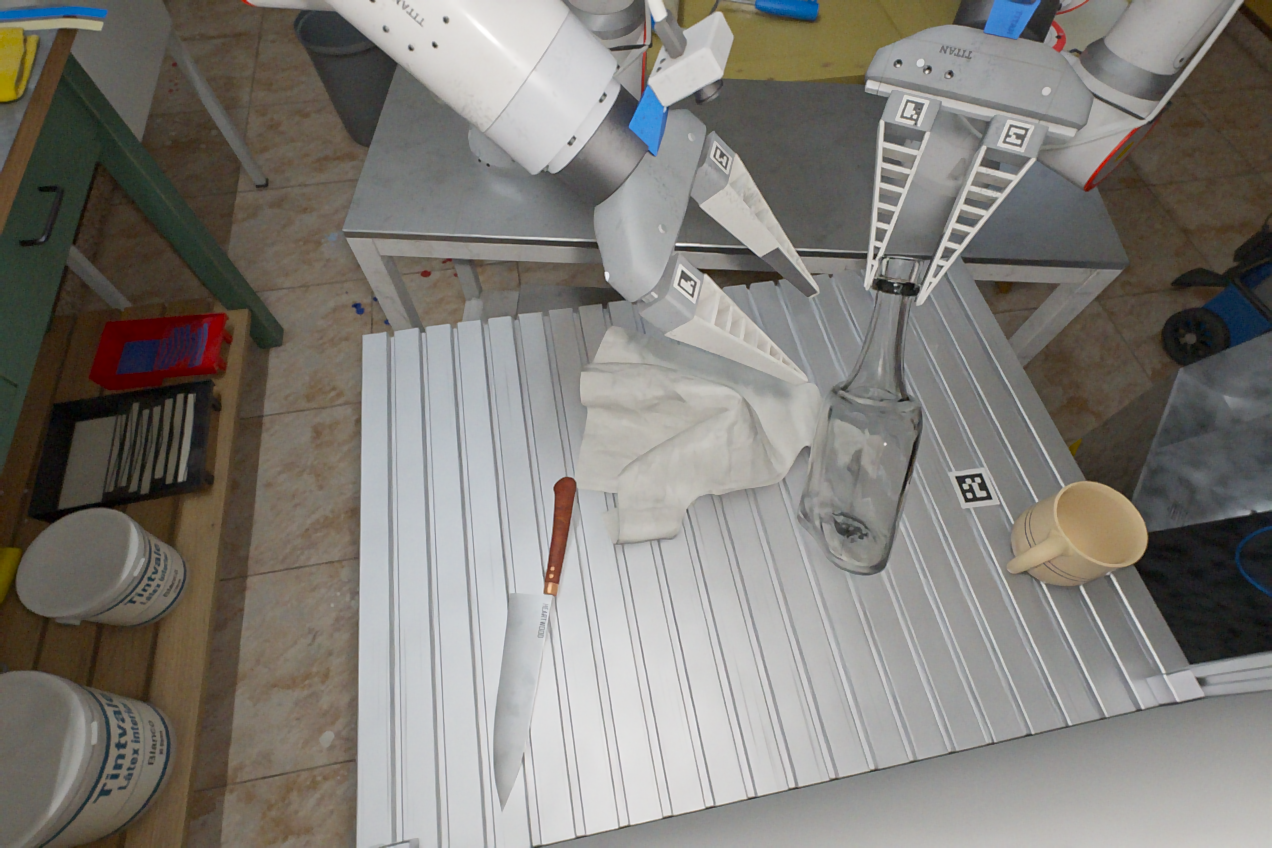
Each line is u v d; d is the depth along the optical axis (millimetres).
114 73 1330
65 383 1513
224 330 1550
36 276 961
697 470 707
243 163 1980
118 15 1370
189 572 1309
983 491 746
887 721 627
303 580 1478
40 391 1501
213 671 1381
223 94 2280
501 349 821
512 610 662
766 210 459
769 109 1076
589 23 785
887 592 687
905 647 660
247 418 1672
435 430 764
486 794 599
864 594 685
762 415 779
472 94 322
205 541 1343
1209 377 1288
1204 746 351
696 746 623
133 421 1423
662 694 633
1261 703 488
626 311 856
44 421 1468
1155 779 291
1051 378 1801
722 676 654
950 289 905
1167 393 1290
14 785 908
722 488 712
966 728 626
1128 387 1793
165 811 1115
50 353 1551
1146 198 2156
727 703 642
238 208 2022
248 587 1467
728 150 440
